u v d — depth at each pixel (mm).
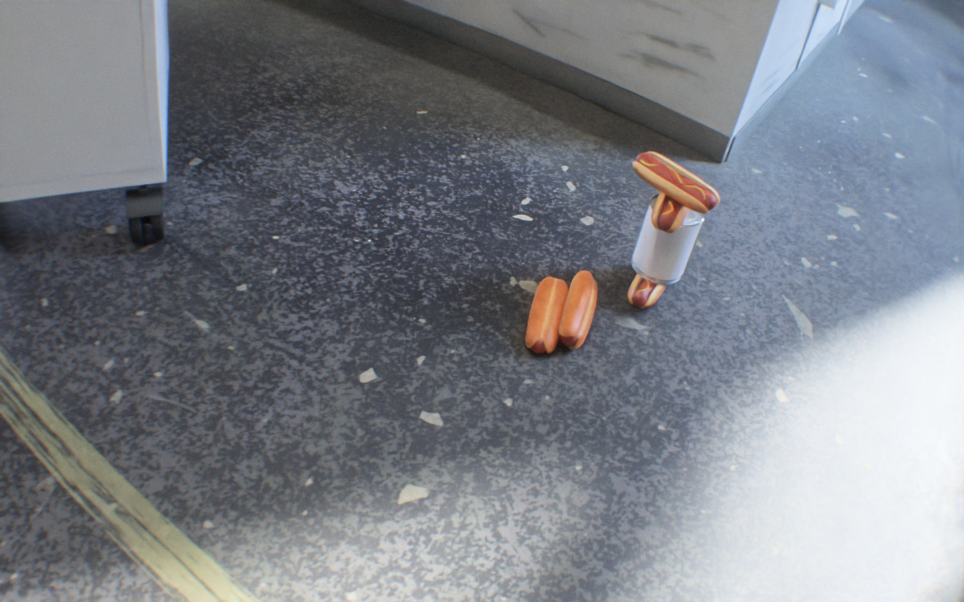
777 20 1345
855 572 825
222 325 965
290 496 797
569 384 992
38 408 806
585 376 1007
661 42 1458
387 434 884
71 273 983
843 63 2225
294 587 717
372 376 947
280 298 1020
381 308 1039
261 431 854
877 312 1230
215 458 813
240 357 930
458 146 1385
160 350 913
